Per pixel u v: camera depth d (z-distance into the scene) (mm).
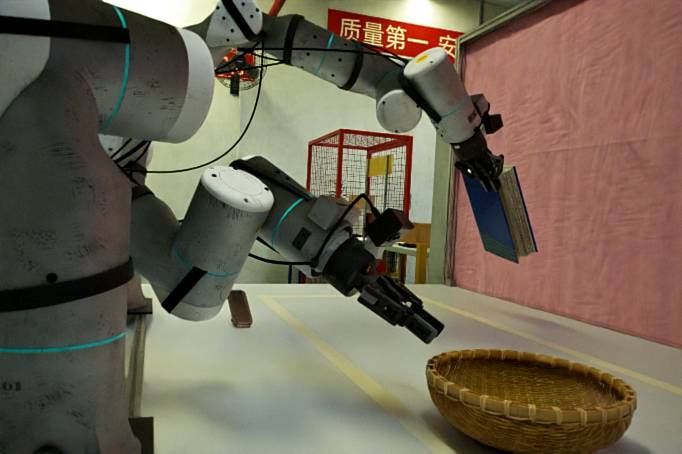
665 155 1232
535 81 1670
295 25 1142
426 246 2567
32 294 411
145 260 710
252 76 5176
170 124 510
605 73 1411
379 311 658
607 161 1392
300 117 5609
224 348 988
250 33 1066
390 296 690
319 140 4330
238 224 665
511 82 1781
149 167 5155
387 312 685
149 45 469
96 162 438
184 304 715
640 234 1291
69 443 428
